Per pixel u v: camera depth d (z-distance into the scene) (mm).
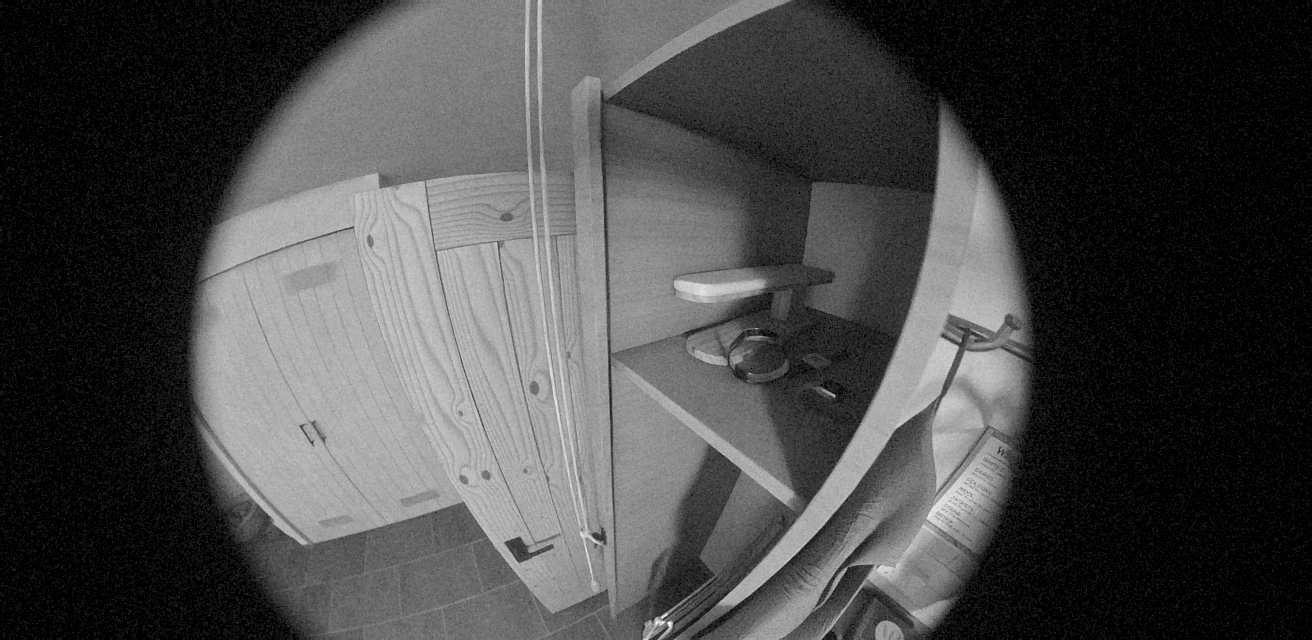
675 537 964
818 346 414
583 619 1182
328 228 825
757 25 94
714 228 413
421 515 1721
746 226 452
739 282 316
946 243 60
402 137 606
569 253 479
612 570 734
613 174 294
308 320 929
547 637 1074
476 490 591
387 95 359
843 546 160
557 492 734
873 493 163
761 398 291
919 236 350
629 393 462
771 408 273
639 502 654
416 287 372
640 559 883
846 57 94
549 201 421
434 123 582
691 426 276
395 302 363
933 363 381
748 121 265
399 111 447
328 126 364
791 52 112
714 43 125
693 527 1029
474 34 263
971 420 305
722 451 241
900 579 411
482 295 434
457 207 355
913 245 367
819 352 393
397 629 934
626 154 290
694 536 1117
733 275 354
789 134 277
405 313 378
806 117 213
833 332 476
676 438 608
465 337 448
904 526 120
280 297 802
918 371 83
